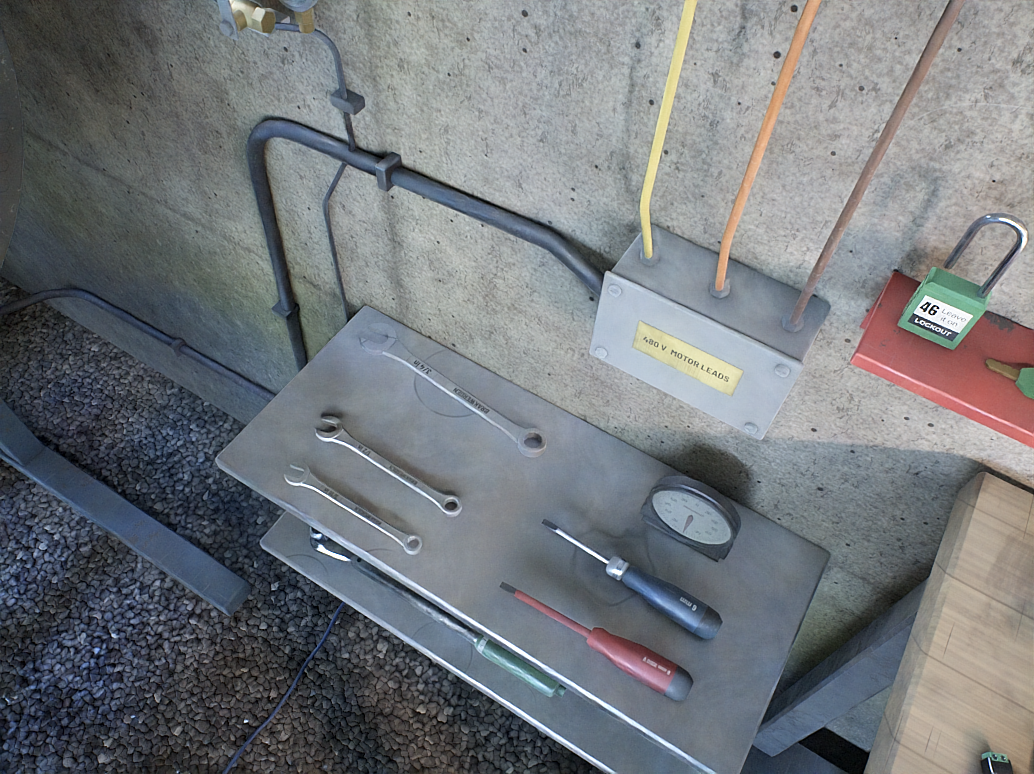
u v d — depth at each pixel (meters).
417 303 0.944
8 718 1.311
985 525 0.606
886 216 0.542
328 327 1.114
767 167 0.564
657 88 0.566
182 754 1.294
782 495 0.829
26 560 1.460
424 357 0.965
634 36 0.547
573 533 0.847
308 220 0.942
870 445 0.707
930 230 0.532
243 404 1.549
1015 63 0.437
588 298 0.770
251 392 1.412
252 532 1.513
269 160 0.896
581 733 0.944
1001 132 0.465
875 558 0.820
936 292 0.500
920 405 0.644
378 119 0.749
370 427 0.907
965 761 0.511
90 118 1.052
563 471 0.888
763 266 0.629
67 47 0.955
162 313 1.430
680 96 0.561
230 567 1.472
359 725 1.332
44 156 1.217
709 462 0.856
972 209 0.507
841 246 0.578
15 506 1.518
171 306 1.381
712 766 0.726
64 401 1.652
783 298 0.616
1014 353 0.529
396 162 0.764
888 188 0.527
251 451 0.882
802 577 0.832
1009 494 0.622
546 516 0.856
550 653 0.775
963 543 0.596
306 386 0.934
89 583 1.442
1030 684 0.540
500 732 1.337
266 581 1.461
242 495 1.554
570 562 0.828
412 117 0.722
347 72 0.726
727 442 0.815
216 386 1.558
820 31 0.479
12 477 1.551
